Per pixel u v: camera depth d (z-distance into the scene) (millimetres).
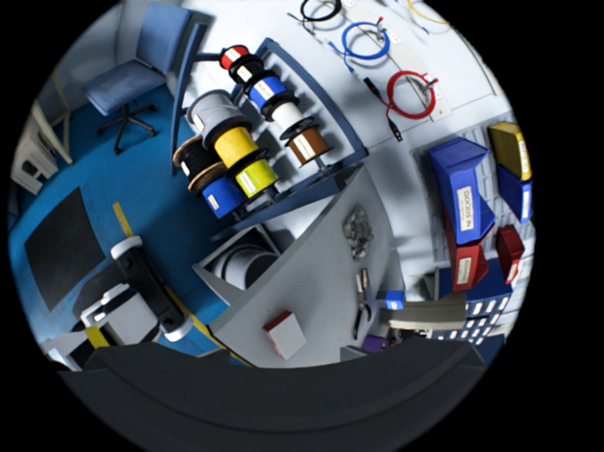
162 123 901
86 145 508
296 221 837
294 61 327
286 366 144
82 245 467
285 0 170
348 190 305
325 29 220
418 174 324
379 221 388
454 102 128
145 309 298
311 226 237
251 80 300
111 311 207
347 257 253
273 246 1047
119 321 202
